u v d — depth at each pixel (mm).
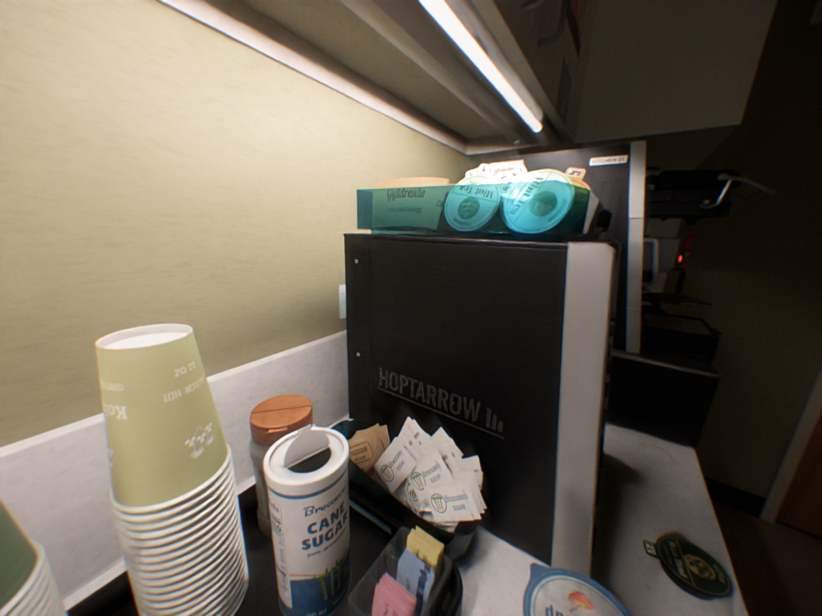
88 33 299
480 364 376
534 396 346
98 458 343
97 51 305
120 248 342
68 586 342
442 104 683
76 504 335
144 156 345
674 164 1015
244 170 434
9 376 295
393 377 463
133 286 356
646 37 694
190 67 366
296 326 551
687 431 597
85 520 343
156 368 238
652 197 630
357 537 404
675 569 366
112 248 337
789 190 1258
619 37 718
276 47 435
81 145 306
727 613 344
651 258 832
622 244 614
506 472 386
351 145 583
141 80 333
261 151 448
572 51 618
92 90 306
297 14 408
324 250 573
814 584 1234
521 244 319
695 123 678
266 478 282
